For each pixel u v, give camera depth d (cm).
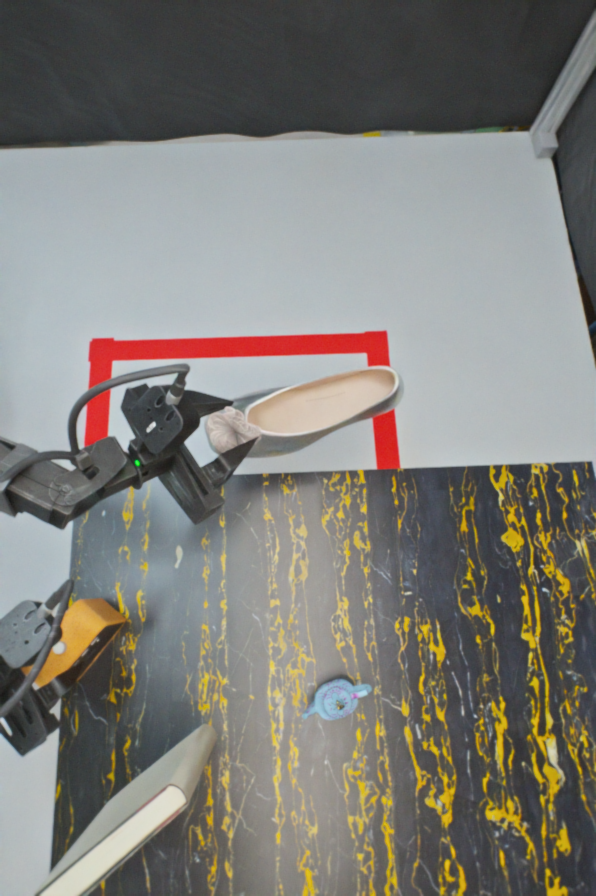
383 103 88.4
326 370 81.7
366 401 60.0
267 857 64.5
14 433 79.2
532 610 72.1
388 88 85.7
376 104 88.4
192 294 85.3
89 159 92.5
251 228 88.6
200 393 57.3
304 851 64.7
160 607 72.4
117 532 75.1
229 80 83.8
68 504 44.8
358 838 65.0
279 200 90.1
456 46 79.2
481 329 83.5
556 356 82.2
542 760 67.2
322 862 64.4
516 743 67.8
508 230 88.3
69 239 88.2
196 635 71.4
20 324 84.0
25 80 82.0
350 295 85.2
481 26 76.4
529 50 80.3
